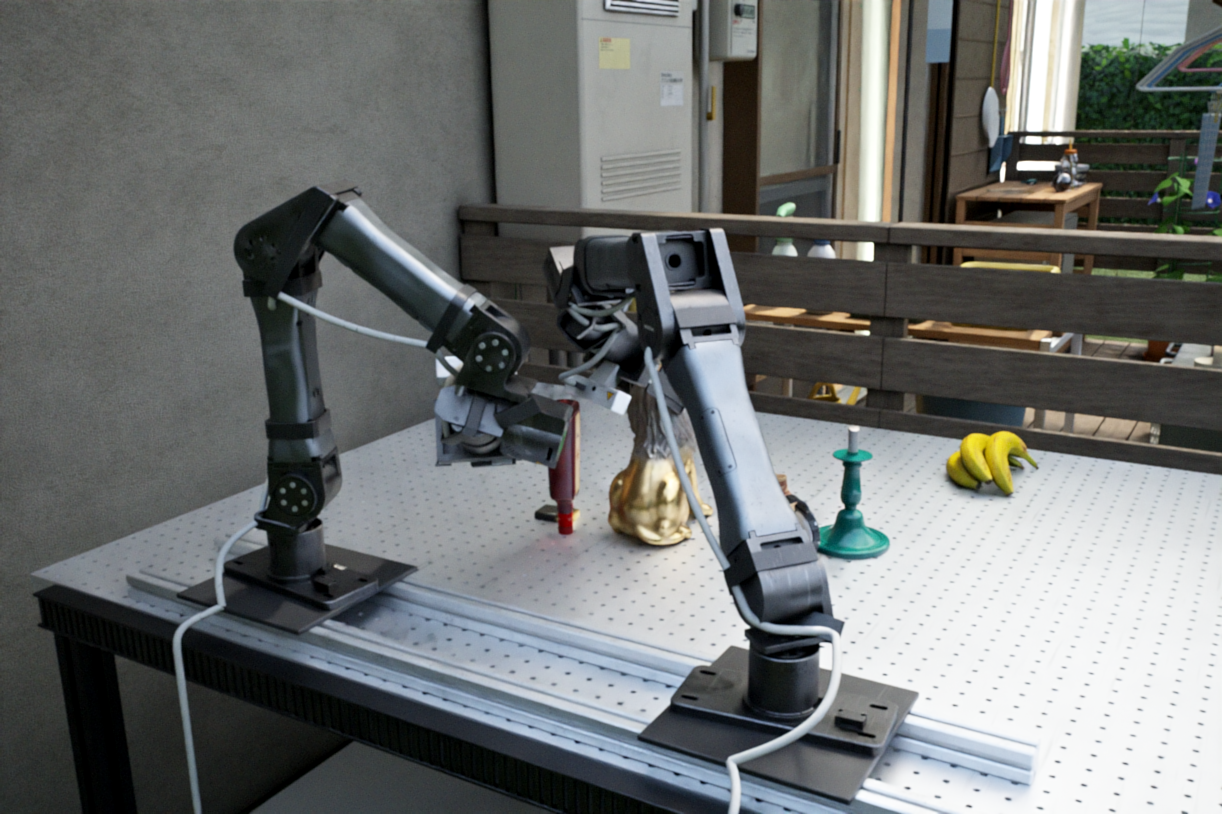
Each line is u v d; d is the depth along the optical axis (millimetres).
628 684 1118
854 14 5834
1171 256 1745
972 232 1894
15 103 1615
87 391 1768
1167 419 1805
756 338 2152
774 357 2141
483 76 2490
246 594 1248
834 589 1322
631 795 947
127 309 1810
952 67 5171
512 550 1450
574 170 2420
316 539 1257
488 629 1220
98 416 1790
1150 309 1780
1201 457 1792
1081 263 5940
